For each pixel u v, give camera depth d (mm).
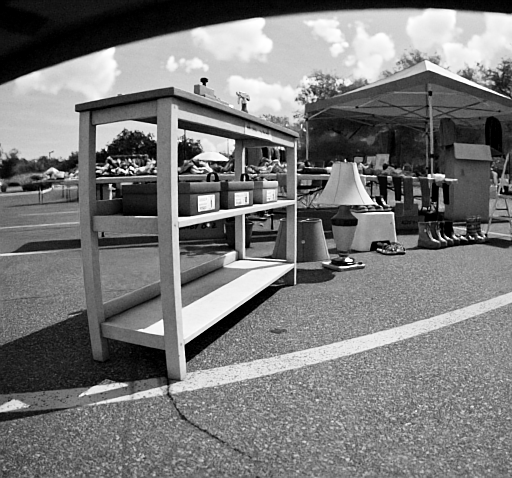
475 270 2527
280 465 760
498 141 6446
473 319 1596
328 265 2680
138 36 344
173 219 1076
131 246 3575
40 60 384
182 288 1702
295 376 1176
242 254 2315
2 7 256
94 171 1165
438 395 1009
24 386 1001
